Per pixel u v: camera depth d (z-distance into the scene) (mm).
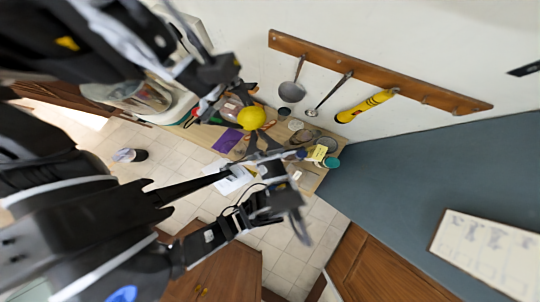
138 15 99
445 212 198
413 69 226
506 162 192
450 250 171
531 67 165
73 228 144
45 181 175
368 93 316
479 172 208
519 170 178
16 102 1529
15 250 125
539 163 168
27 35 93
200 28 333
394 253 820
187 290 649
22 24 88
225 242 244
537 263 124
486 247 151
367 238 1021
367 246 980
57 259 127
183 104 541
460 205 202
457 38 171
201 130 611
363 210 339
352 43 229
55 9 89
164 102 479
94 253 152
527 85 185
